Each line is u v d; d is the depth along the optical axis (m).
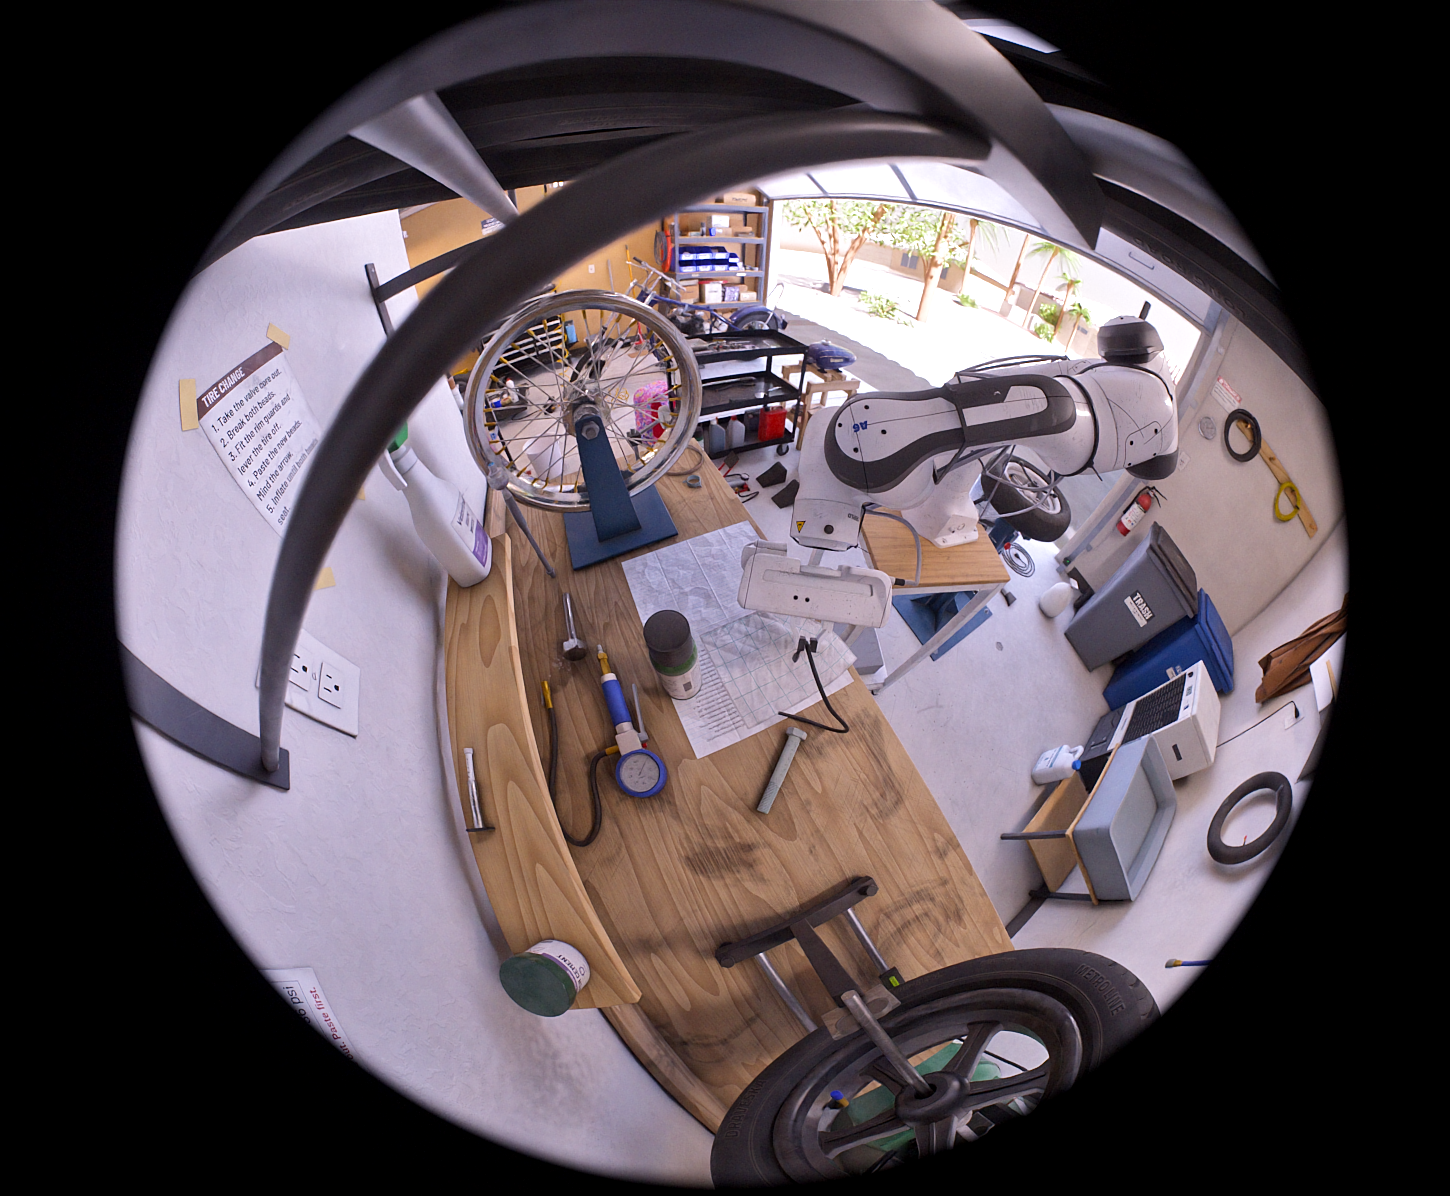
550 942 0.162
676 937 0.311
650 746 0.494
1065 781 0.928
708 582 0.681
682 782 0.463
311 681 0.126
